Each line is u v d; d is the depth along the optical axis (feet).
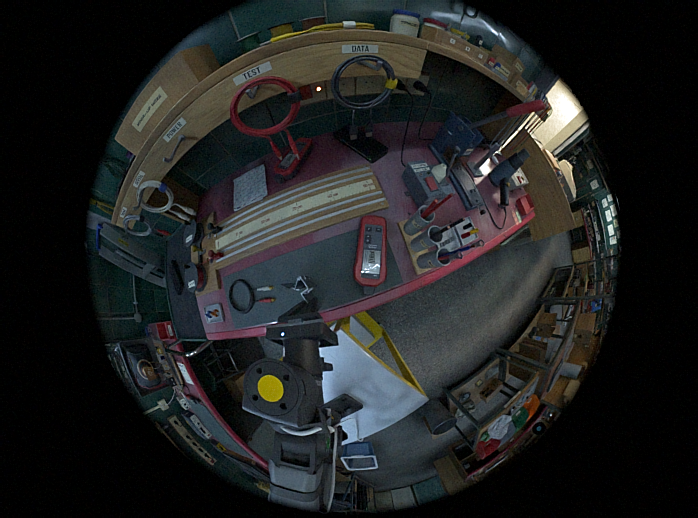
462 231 1.260
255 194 1.328
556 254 3.909
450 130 1.074
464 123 0.870
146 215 0.807
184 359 1.062
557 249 3.973
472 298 3.744
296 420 0.200
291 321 0.635
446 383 3.155
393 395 0.887
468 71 0.617
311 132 1.443
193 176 1.077
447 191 1.180
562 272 2.826
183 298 1.321
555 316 1.993
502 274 3.855
